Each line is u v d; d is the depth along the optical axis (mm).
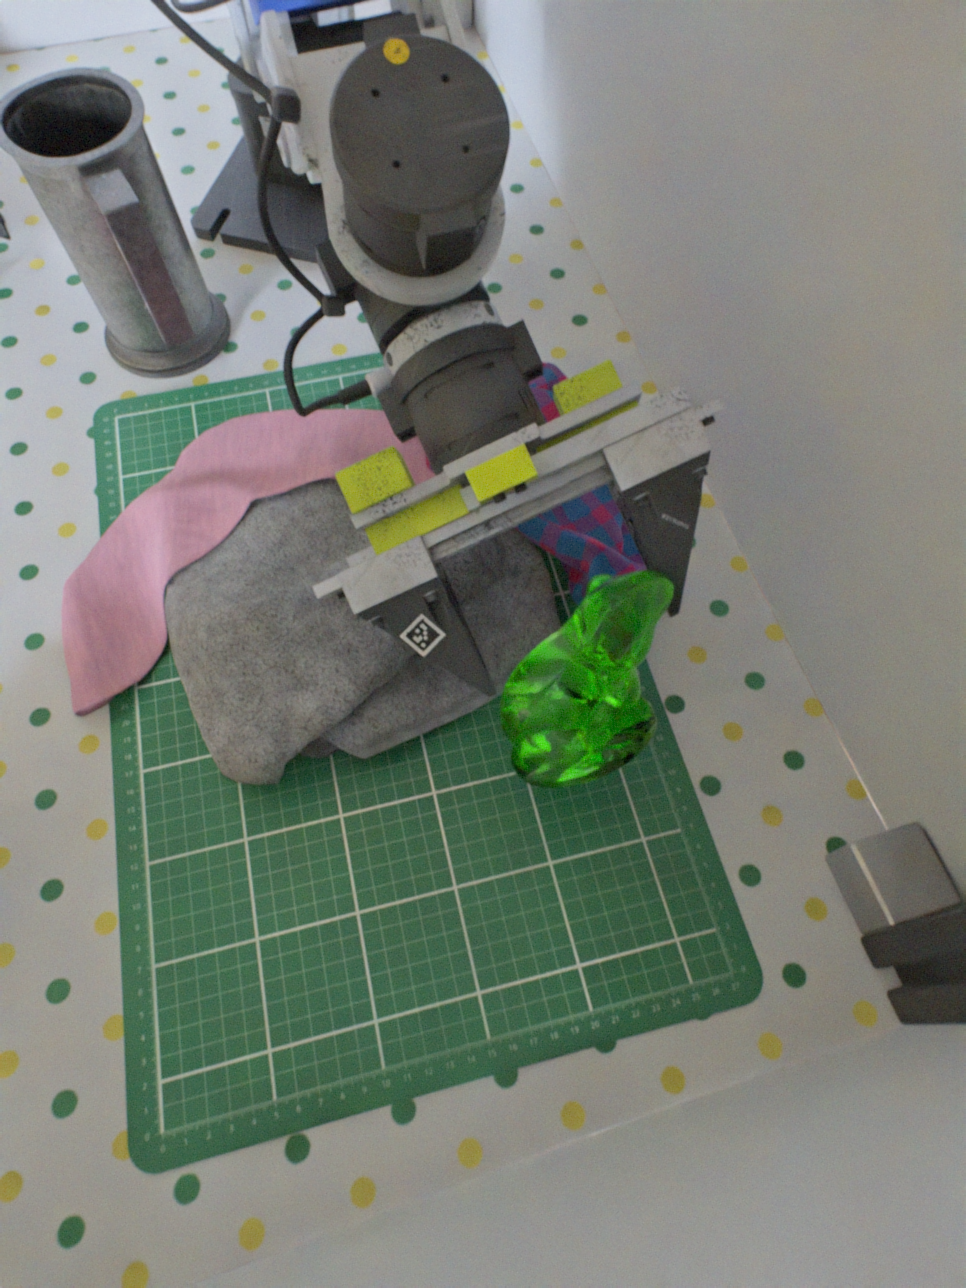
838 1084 299
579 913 408
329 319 588
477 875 417
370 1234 317
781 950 403
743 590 490
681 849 422
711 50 395
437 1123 372
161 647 470
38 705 462
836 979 397
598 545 452
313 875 418
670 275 495
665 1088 378
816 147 341
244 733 406
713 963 398
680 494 363
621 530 507
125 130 442
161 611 470
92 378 566
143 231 443
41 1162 368
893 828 393
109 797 439
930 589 344
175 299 484
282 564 465
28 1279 351
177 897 414
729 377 458
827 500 398
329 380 561
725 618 482
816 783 438
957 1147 187
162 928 407
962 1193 159
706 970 397
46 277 607
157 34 735
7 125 452
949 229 286
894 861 385
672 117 445
